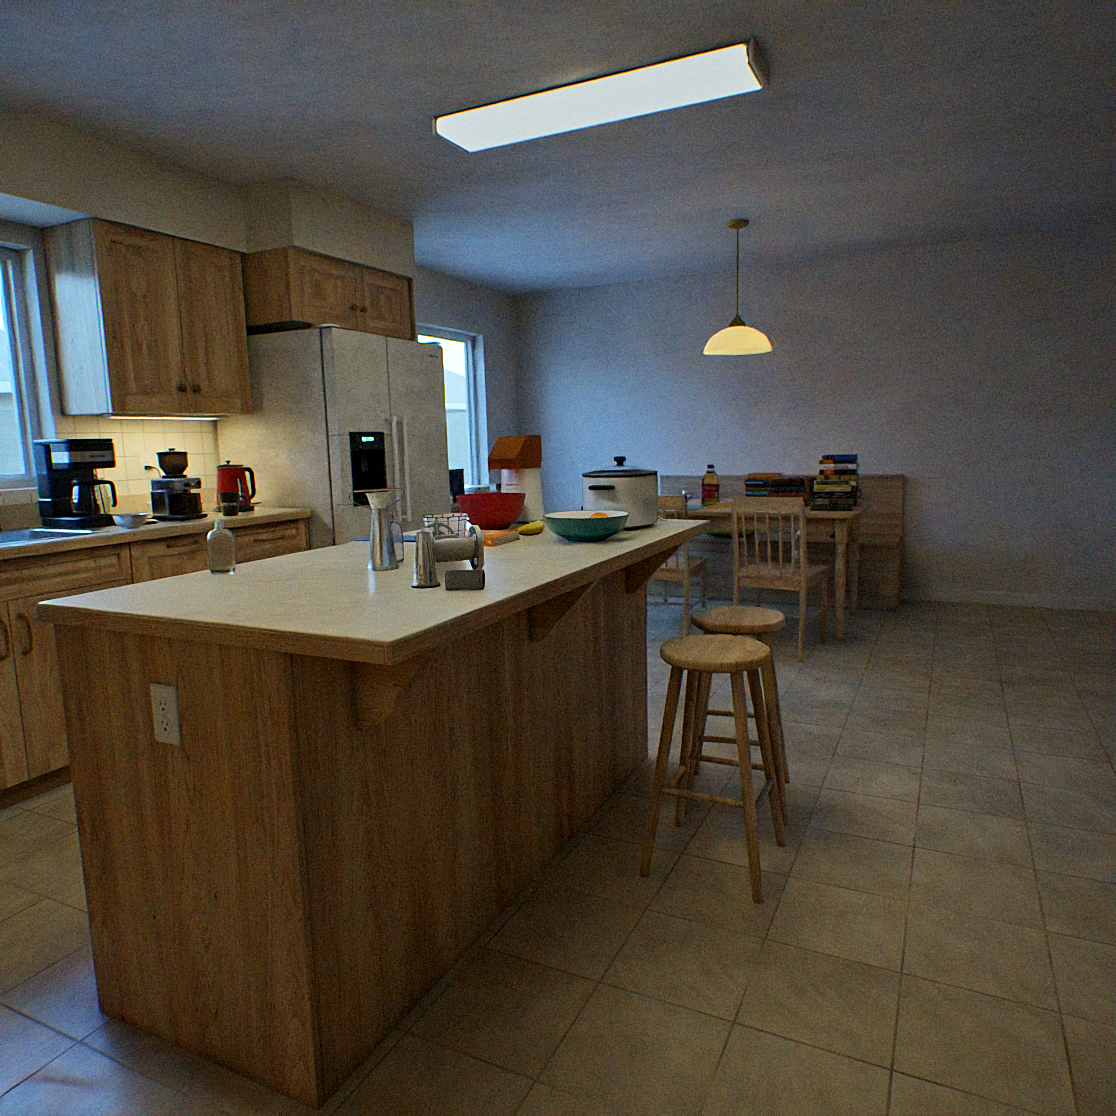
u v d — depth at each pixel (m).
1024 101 3.038
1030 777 2.773
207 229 3.606
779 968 1.821
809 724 3.332
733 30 2.442
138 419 3.700
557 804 2.336
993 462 5.387
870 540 5.474
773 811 2.334
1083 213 4.679
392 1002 1.656
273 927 1.453
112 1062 1.596
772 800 2.325
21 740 2.702
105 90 2.730
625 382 6.465
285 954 1.448
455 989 1.781
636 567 2.734
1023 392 5.256
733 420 6.121
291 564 2.042
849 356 5.695
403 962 1.686
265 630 1.342
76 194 3.069
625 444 6.537
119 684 1.556
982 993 1.723
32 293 3.296
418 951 1.733
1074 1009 1.668
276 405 3.870
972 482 5.459
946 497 5.542
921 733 3.200
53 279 3.294
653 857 2.316
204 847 1.509
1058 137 3.429
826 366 5.773
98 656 1.574
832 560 5.479
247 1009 1.518
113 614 1.515
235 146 3.270
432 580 1.664
